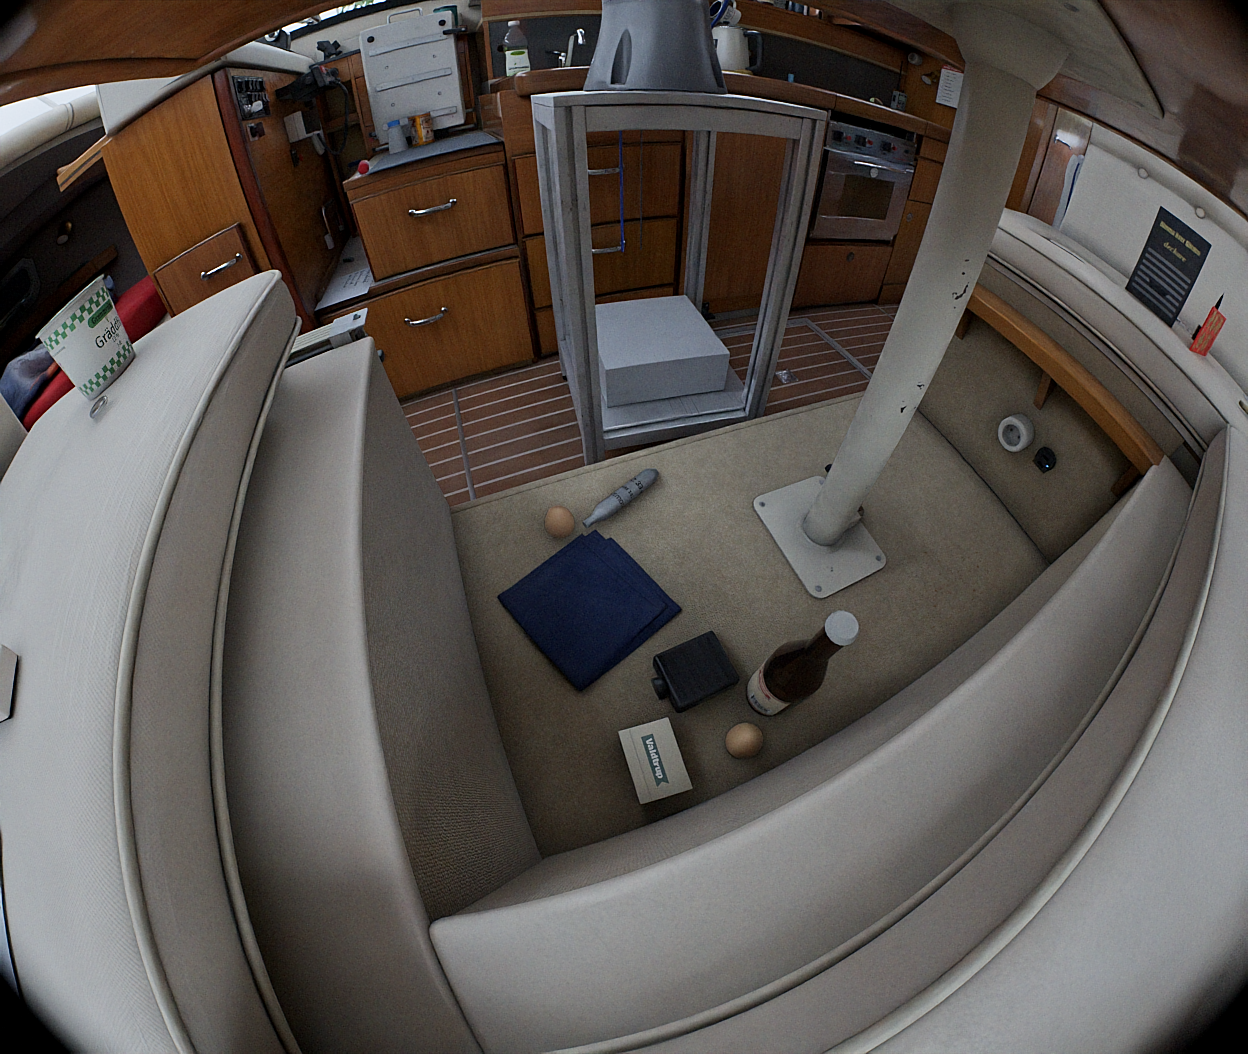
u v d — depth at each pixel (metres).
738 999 0.078
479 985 0.111
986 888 0.069
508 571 0.604
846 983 0.064
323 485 0.289
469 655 0.475
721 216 1.113
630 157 0.904
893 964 0.061
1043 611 0.219
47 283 0.535
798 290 1.421
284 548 0.254
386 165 0.743
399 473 0.424
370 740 0.185
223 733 0.172
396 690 0.244
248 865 0.127
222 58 0.291
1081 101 0.174
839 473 0.513
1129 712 0.087
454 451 1.067
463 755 0.313
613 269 1.147
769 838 0.159
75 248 0.582
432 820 0.204
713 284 1.296
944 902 0.077
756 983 0.113
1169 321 0.319
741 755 0.422
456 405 1.173
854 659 0.515
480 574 0.601
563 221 0.531
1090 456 0.461
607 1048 0.066
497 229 0.951
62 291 0.564
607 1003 0.109
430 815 0.206
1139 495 0.277
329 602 0.232
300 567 0.246
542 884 0.202
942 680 0.300
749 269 1.291
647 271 1.188
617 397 0.910
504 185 0.869
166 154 0.370
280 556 0.250
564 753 0.456
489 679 0.509
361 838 0.152
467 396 1.200
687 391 0.942
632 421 0.901
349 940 0.115
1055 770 0.105
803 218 0.588
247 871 0.124
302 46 0.690
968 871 0.085
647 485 0.675
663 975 0.119
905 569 0.593
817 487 0.685
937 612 0.547
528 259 1.037
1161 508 0.264
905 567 0.595
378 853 0.148
